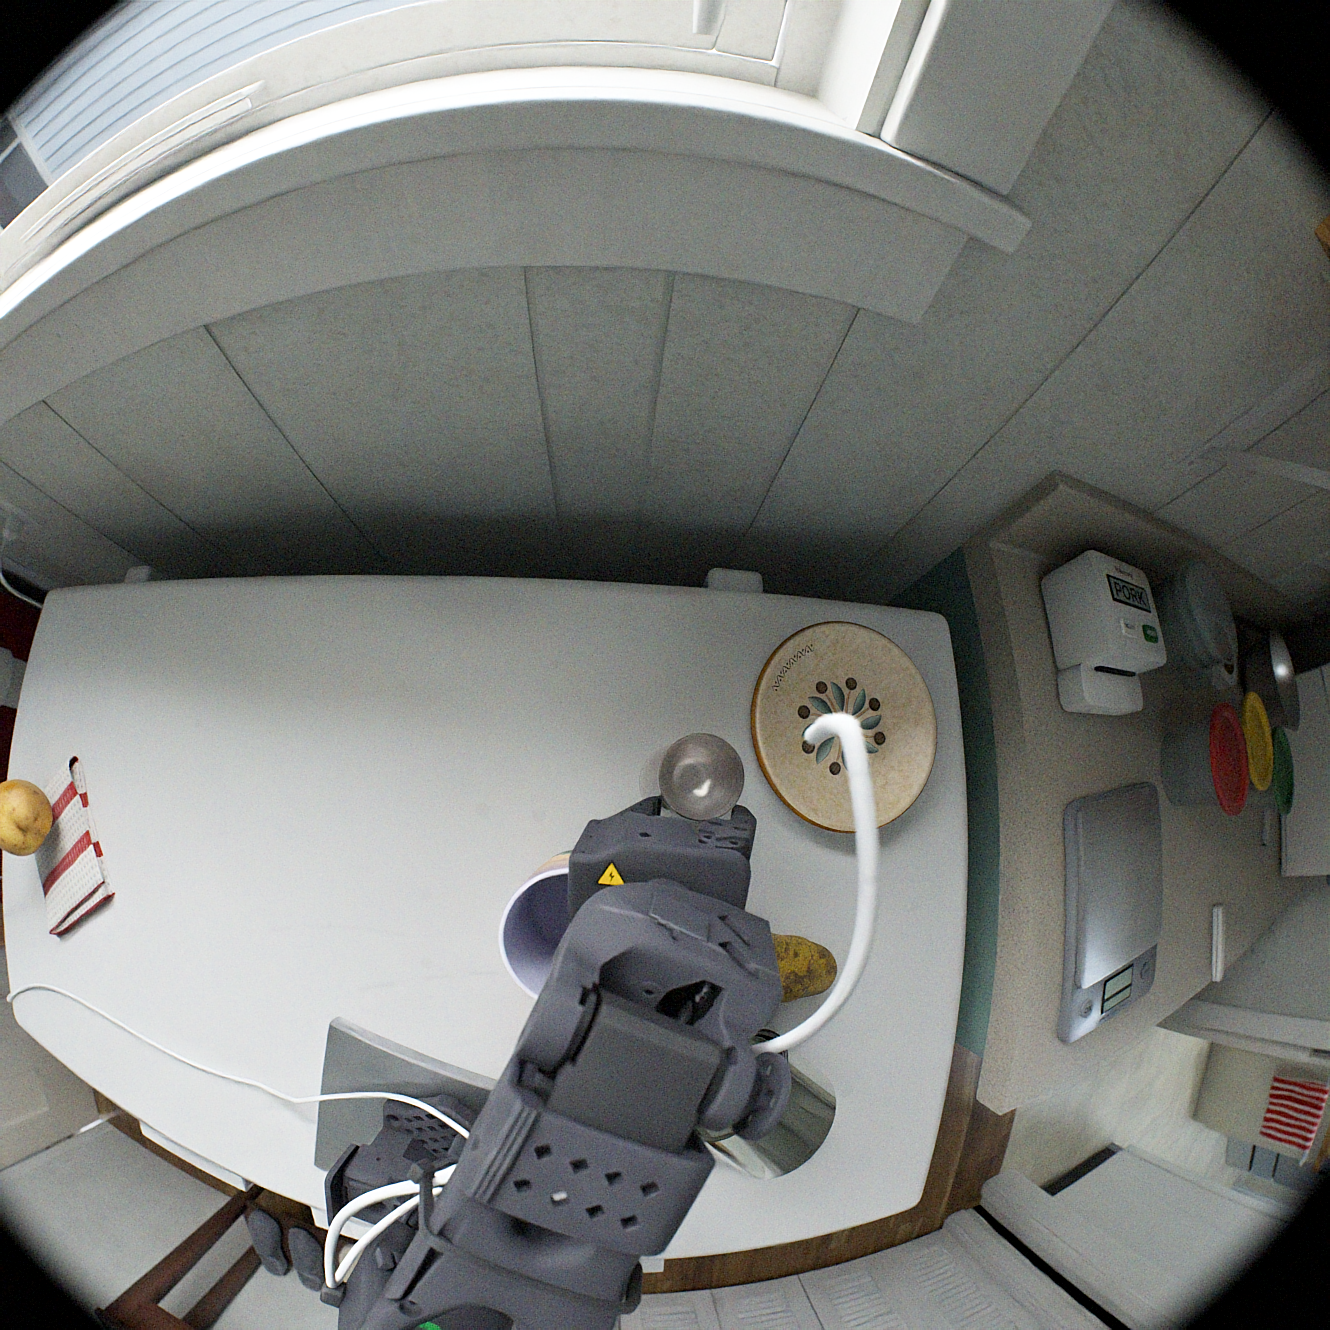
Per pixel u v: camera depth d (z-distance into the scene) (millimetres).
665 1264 738
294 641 310
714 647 335
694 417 291
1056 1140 851
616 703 319
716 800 244
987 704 370
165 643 297
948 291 170
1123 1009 241
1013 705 335
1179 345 134
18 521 261
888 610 359
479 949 267
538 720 311
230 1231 472
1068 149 75
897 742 317
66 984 189
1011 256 138
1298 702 305
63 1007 179
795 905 291
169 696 286
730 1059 88
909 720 318
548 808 297
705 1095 80
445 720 306
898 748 316
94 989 198
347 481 345
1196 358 134
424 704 307
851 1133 241
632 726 315
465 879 279
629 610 337
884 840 307
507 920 198
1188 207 63
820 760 311
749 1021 104
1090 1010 239
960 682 411
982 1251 567
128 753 267
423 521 415
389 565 504
